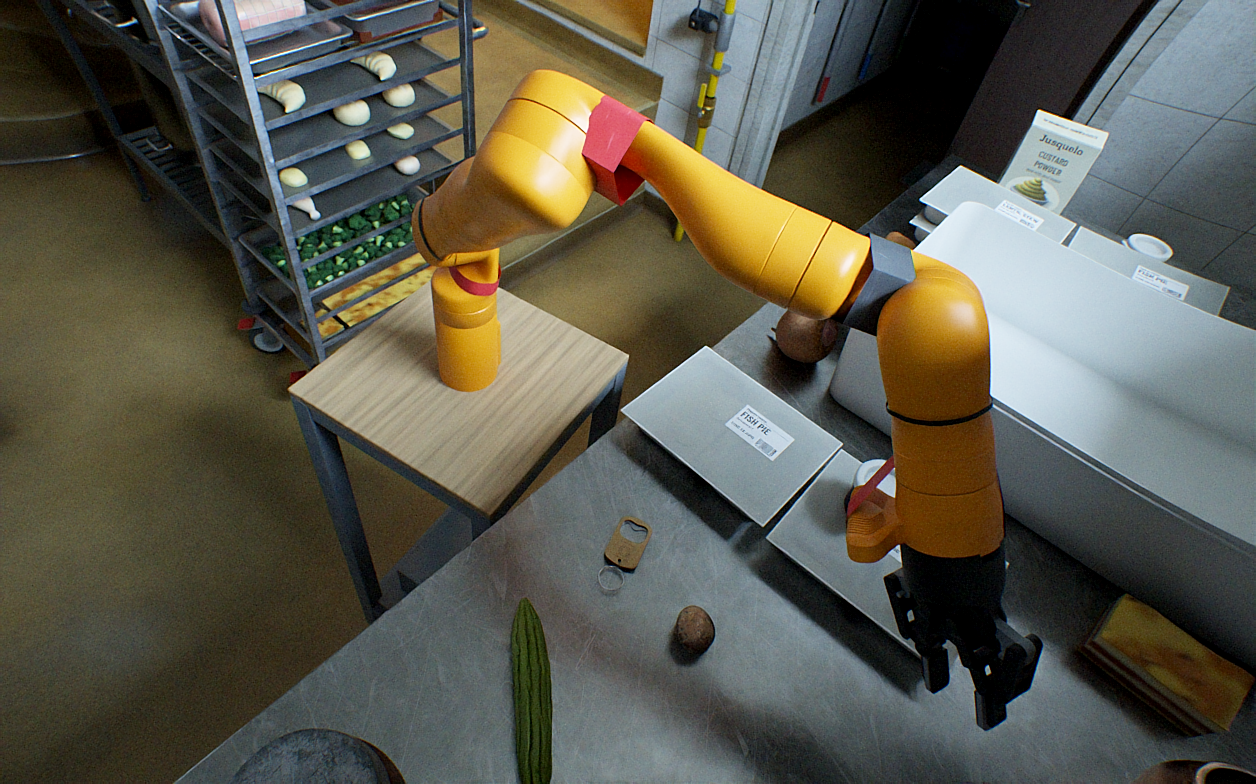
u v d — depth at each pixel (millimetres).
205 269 2531
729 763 693
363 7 1510
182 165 2468
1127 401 1091
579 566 812
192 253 2578
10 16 2856
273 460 2051
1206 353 1017
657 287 2740
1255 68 1617
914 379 479
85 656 1655
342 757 505
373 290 2013
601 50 2789
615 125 528
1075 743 743
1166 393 1071
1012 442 856
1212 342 1007
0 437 2005
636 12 2849
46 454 1982
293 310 2161
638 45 2648
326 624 1762
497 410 1124
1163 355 1050
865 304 500
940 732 734
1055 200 1337
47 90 2864
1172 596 829
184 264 2536
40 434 2022
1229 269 1793
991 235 1131
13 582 1752
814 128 3701
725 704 730
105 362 2212
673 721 714
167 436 2063
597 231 2903
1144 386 1085
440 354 1103
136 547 1834
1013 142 2269
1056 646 811
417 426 1087
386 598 1671
